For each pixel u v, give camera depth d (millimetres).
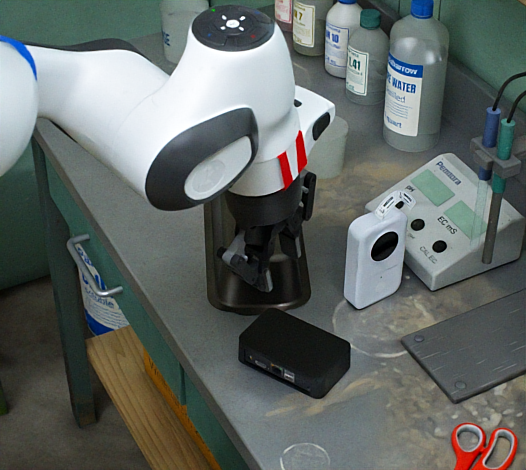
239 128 935
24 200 2643
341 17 1818
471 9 1668
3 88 743
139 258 1524
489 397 1325
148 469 2331
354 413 1308
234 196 1071
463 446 1267
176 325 1423
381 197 1561
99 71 962
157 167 916
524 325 1404
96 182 1657
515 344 1378
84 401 2373
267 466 1247
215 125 925
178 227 1575
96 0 2430
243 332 1362
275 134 998
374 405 1317
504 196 1632
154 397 2190
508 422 1294
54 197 1943
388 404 1319
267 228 1122
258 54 922
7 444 2378
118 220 1587
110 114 944
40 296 2746
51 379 2530
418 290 1474
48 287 2772
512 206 1613
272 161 1015
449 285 1481
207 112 925
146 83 950
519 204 1617
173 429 2126
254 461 1260
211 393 1335
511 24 1590
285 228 1192
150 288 1477
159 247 1541
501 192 1195
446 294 1467
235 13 945
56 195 1924
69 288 2176
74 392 2344
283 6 1975
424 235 1494
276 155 1012
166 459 2069
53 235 2084
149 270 1504
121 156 938
